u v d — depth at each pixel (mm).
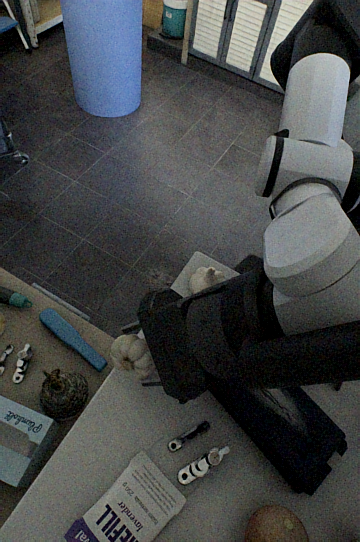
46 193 1903
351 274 210
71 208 1870
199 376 328
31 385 635
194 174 2119
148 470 417
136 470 415
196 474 420
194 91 2576
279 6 2138
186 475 423
